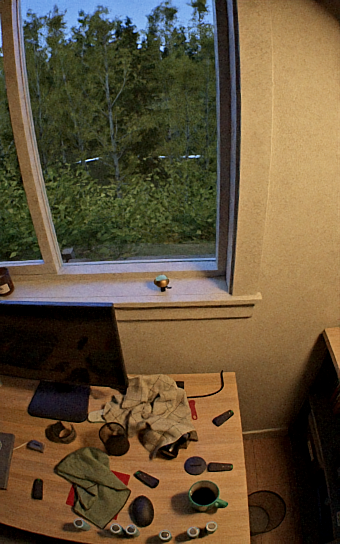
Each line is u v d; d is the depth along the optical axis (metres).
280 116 0.703
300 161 0.770
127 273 1.114
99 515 0.763
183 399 1.082
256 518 1.264
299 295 1.037
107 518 0.756
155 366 1.266
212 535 0.701
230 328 1.131
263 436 1.638
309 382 1.342
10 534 0.852
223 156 0.866
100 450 0.935
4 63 0.688
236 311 1.064
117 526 0.685
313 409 1.258
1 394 1.121
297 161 0.771
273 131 0.729
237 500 0.788
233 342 1.174
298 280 1.000
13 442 0.945
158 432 0.933
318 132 0.717
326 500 1.151
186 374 1.191
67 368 0.973
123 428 0.920
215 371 1.280
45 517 0.742
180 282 1.093
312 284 1.009
